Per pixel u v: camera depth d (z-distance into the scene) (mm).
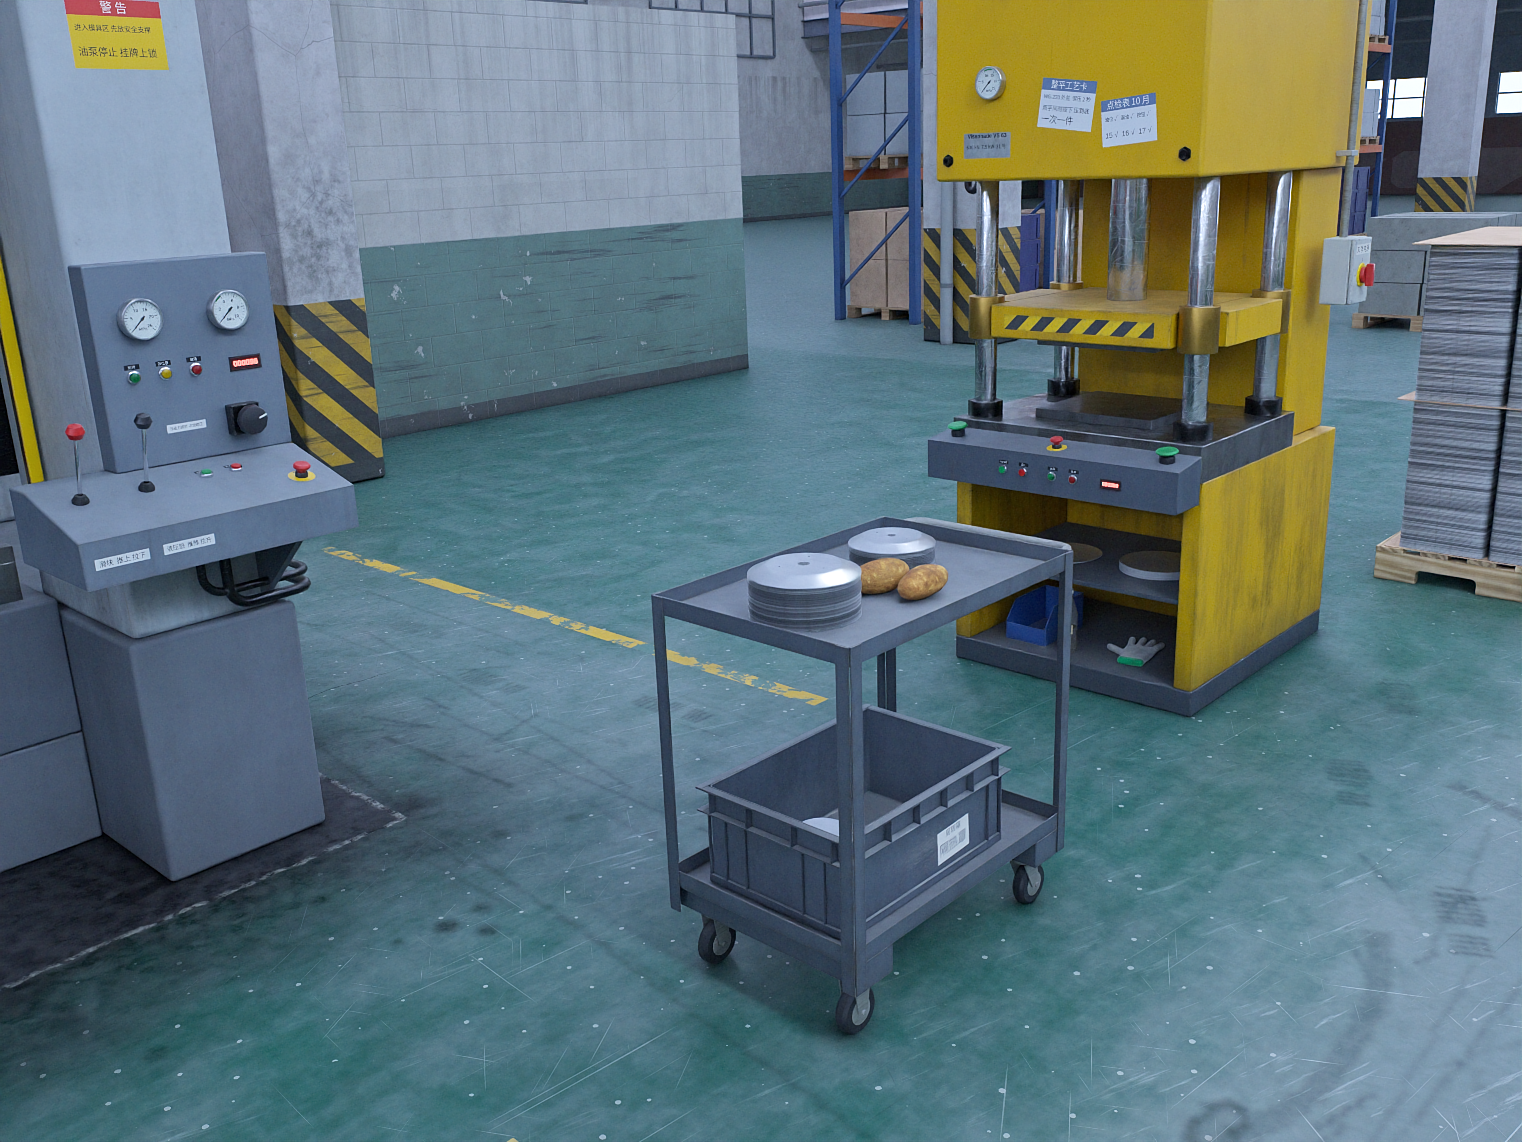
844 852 2467
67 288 2940
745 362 11118
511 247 9236
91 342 2920
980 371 4311
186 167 3065
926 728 3038
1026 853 2988
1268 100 3742
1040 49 3753
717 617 2556
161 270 2990
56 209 2889
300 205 7010
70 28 2840
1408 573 5203
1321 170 4211
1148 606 4753
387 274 8581
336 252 7202
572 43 9317
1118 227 4109
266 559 3310
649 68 9851
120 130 2948
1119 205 4090
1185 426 3862
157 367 3020
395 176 8505
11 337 3174
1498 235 5121
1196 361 3816
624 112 9752
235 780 3391
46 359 3118
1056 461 3984
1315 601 4678
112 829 3523
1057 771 3021
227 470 3096
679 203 10289
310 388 7226
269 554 3292
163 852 3305
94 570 2735
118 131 2946
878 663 3273
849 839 2450
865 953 2537
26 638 3348
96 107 2905
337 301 7254
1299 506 4421
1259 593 4298
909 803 2679
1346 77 4106
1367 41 4177
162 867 3335
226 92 6968
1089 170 3739
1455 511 5043
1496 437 4898
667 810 2797
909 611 2624
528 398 9560
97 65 2891
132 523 2812
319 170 7053
